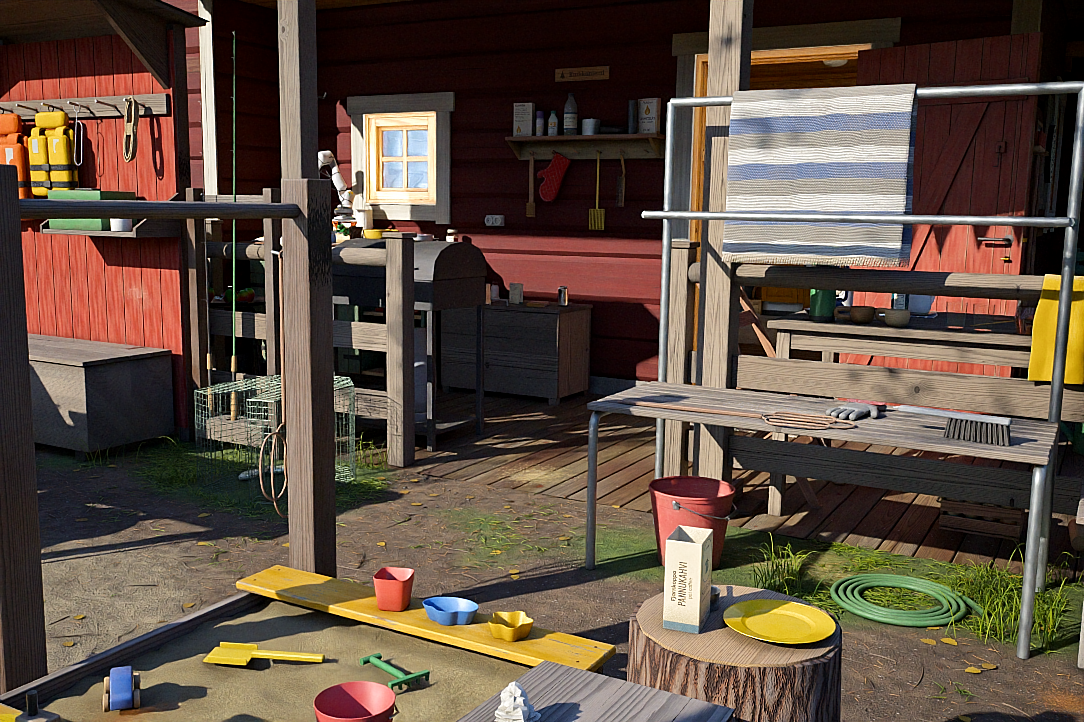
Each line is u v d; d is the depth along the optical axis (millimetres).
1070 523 3805
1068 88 3021
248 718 1926
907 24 5404
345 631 2337
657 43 6078
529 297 6727
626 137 6039
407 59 6950
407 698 2007
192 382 5041
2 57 5347
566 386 6215
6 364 1952
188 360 5007
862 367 3615
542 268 6635
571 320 6196
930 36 5345
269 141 7324
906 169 3249
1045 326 3290
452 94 6774
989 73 4990
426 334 5159
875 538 3736
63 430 4676
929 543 3690
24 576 2025
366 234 6900
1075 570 3496
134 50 4635
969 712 2449
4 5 4795
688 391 3548
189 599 3062
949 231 5198
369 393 4713
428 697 2012
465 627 2228
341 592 2419
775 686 1603
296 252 2666
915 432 2940
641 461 4817
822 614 1762
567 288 6237
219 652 2183
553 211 6543
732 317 3811
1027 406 3373
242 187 7140
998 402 3414
